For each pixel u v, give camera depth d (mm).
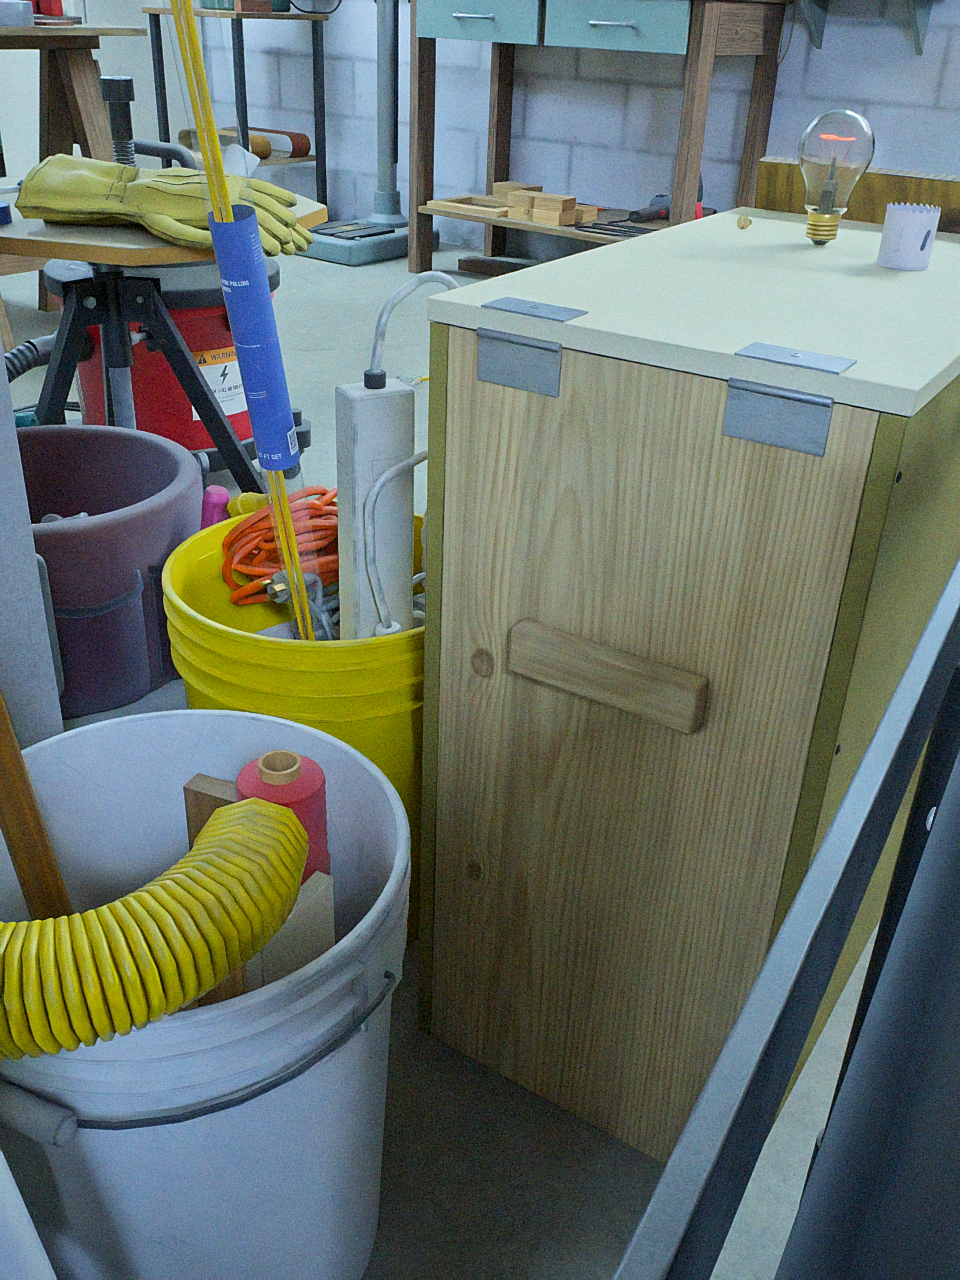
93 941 552
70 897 861
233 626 1198
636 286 804
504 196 3989
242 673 979
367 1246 852
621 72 3835
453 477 798
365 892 839
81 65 2923
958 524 876
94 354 1960
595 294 777
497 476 777
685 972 858
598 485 737
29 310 3338
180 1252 701
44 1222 707
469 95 4212
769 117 3571
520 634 793
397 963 714
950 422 724
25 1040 541
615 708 774
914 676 272
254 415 898
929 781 642
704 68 3171
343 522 963
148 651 1221
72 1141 648
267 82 4760
